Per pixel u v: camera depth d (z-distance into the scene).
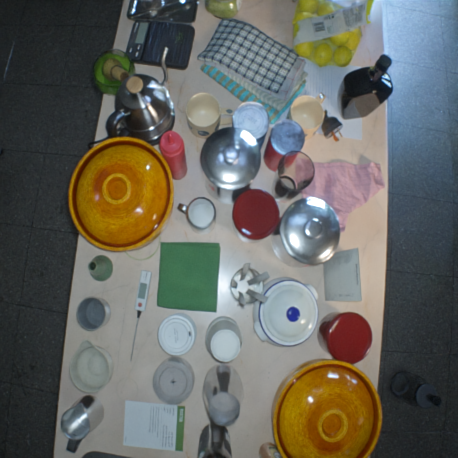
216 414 0.823
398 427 1.717
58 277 1.854
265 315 0.769
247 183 0.763
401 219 1.896
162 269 0.871
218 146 0.767
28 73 2.051
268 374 0.837
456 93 2.022
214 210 0.811
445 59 2.061
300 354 0.844
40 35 2.094
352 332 0.755
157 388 0.833
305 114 0.931
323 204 0.754
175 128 0.937
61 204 1.917
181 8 0.998
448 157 1.954
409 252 1.866
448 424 1.713
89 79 2.038
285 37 0.982
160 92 0.821
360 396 0.693
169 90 0.955
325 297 0.863
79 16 2.112
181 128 0.937
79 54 2.067
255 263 0.880
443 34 2.091
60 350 1.792
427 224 1.891
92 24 2.101
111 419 0.821
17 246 1.881
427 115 1.996
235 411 0.824
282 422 0.701
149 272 0.863
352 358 0.746
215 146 0.768
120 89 0.800
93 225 0.758
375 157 0.923
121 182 0.765
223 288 0.871
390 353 1.781
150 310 0.863
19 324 1.813
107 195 0.749
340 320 0.759
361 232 0.891
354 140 0.931
